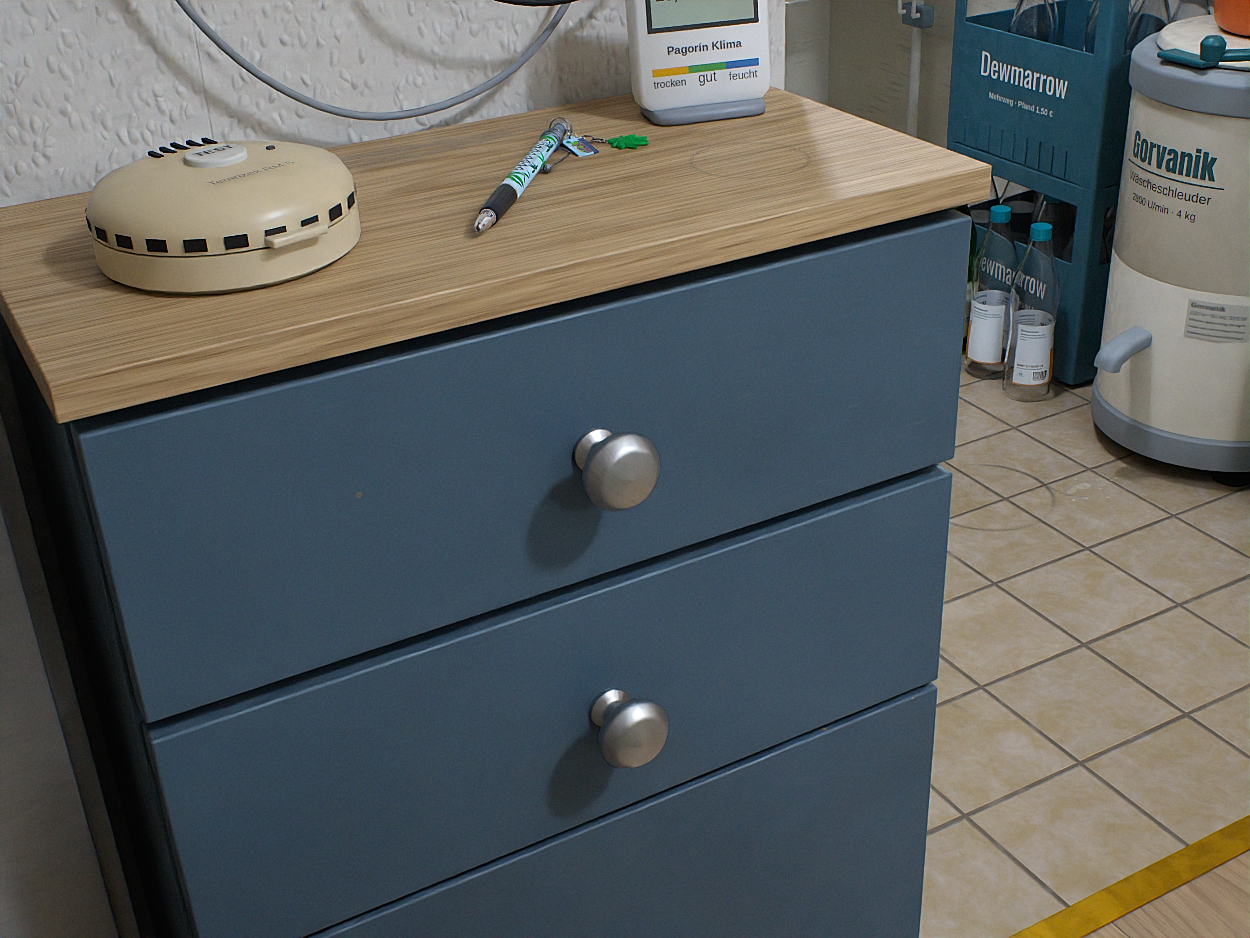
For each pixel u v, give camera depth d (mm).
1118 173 2348
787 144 708
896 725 802
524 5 730
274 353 535
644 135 730
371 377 563
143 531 543
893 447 716
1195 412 2151
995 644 1878
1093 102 2286
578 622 663
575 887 730
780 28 850
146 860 764
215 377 528
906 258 671
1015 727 1734
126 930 724
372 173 692
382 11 733
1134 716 1743
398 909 679
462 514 609
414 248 601
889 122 3243
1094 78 2272
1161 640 1872
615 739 661
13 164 678
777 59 857
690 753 732
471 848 686
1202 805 1607
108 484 529
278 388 547
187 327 537
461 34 758
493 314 573
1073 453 2309
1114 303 2219
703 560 685
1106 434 2286
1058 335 2492
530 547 633
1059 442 2342
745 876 791
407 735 641
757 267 634
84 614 689
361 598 601
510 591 637
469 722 655
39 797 656
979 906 1491
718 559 689
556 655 664
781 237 627
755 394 660
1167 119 2021
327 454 567
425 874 678
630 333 613
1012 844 1566
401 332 557
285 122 732
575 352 604
